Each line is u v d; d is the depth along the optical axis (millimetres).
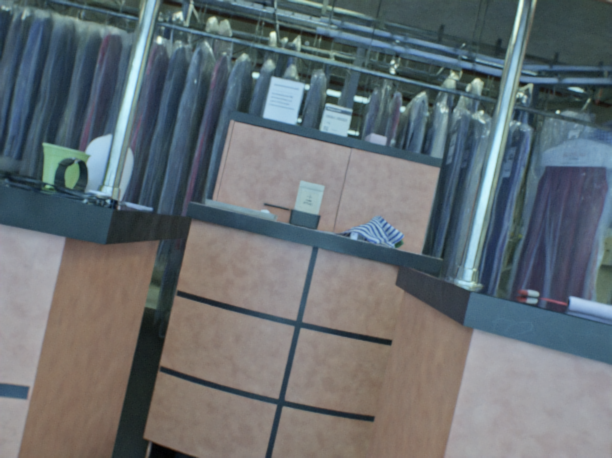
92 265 946
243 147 2220
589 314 915
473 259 1111
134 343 1351
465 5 3870
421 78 6931
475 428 812
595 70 3118
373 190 2225
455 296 884
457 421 822
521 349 798
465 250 1122
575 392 771
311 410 1834
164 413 1876
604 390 761
